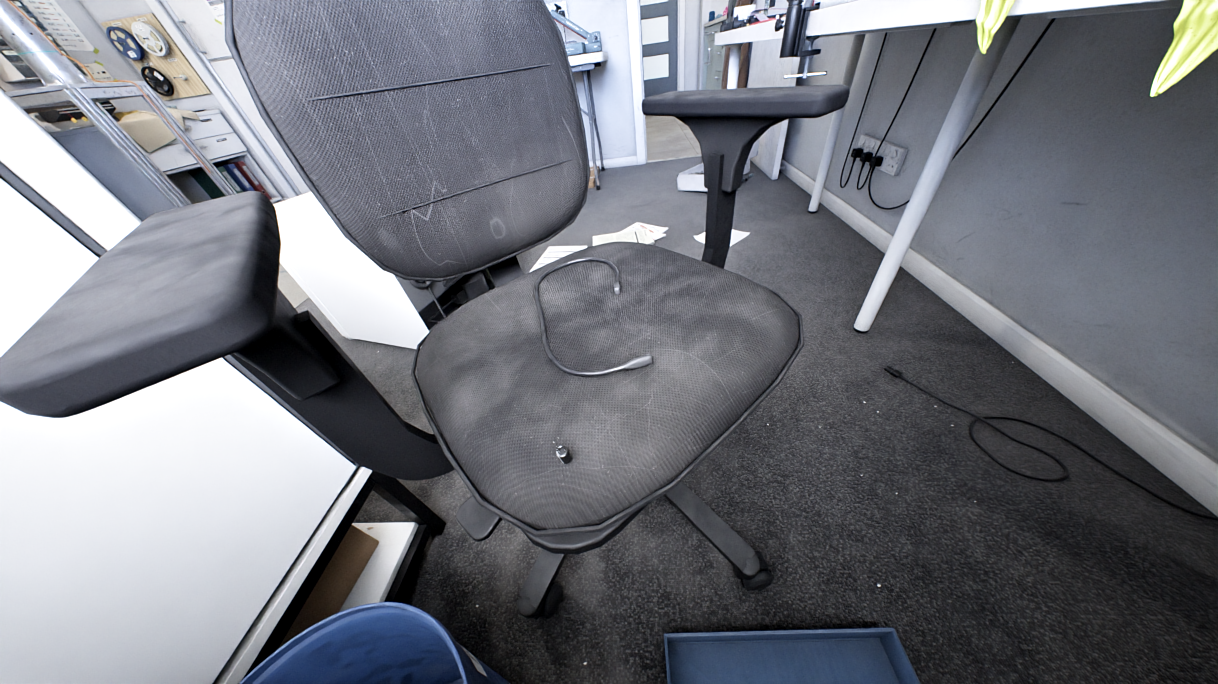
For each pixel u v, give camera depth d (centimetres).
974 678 46.6
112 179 228.6
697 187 206.6
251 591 36.9
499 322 47.5
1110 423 69.9
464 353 43.0
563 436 31.5
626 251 59.7
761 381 36.9
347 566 56.3
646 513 68.2
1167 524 57.2
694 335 40.1
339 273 101.4
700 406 33.4
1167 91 60.4
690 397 33.8
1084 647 47.6
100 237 28.3
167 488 31.1
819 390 86.4
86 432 26.9
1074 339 75.9
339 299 111.4
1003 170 88.4
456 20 44.6
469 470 33.0
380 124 43.1
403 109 44.2
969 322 98.7
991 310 92.9
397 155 45.3
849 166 153.1
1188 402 60.3
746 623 53.7
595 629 55.3
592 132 225.7
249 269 16.6
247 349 22.4
